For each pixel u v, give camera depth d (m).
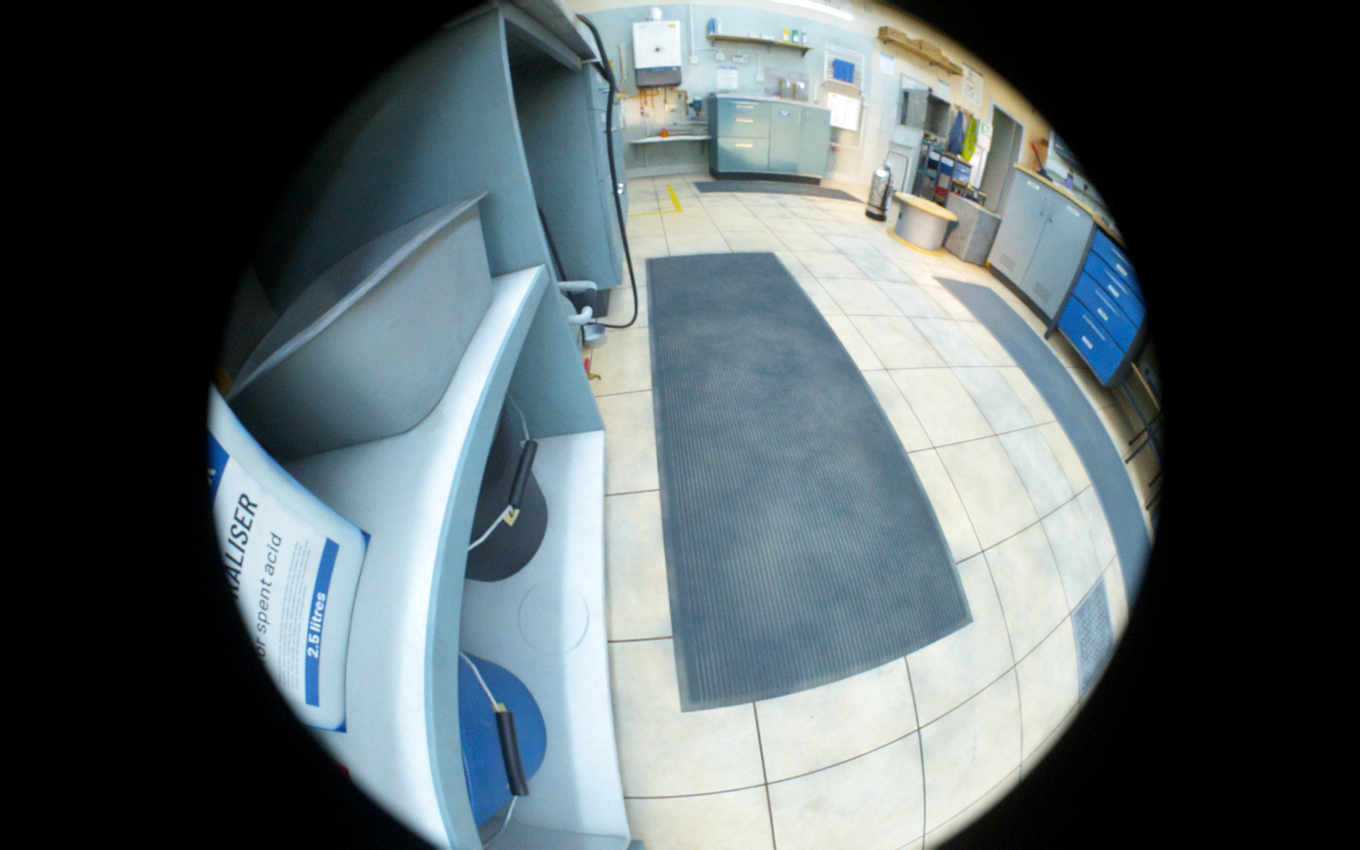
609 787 0.276
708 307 1.107
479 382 0.233
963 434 0.750
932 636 0.464
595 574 0.470
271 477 0.075
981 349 0.995
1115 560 0.395
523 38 0.180
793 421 0.790
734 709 0.437
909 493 0.654
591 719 0.340
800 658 0.478
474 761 0.146
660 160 2.744
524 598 0.444
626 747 0.397
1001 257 1.374
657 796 0.339
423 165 0.216
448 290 0.216
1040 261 1.057
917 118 1.942
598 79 0.591
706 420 0.803
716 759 0.382
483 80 0.161
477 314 0.277
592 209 0.800
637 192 2.360
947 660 0.429
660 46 1.549
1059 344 1.099
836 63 1.691
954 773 0.265
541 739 0.295
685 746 0.399
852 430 0.769
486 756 0.166
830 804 0.299
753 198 2.124
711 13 1.351
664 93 2.135
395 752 0.074
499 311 0.300
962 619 0.470
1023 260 1.194
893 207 2.370
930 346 0.987
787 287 1.197
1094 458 0.639
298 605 0.075
